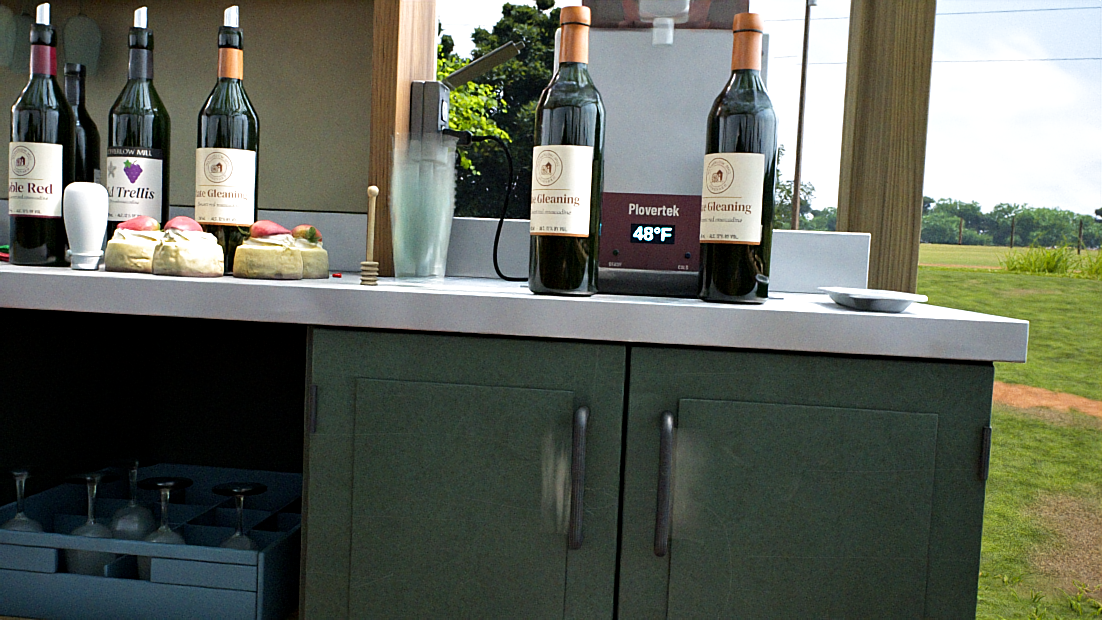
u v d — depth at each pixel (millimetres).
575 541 969
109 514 1471
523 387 1006
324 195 1681
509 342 1005
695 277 1114
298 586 1248
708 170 1029
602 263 1247
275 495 1538
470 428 1013
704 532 988
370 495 1032
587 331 984
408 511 1028
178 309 1040
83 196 1151
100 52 1719
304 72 1673
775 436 973
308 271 1236
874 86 1914
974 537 957
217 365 1742
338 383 1032
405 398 1021
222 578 1139
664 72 1222
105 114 1724
